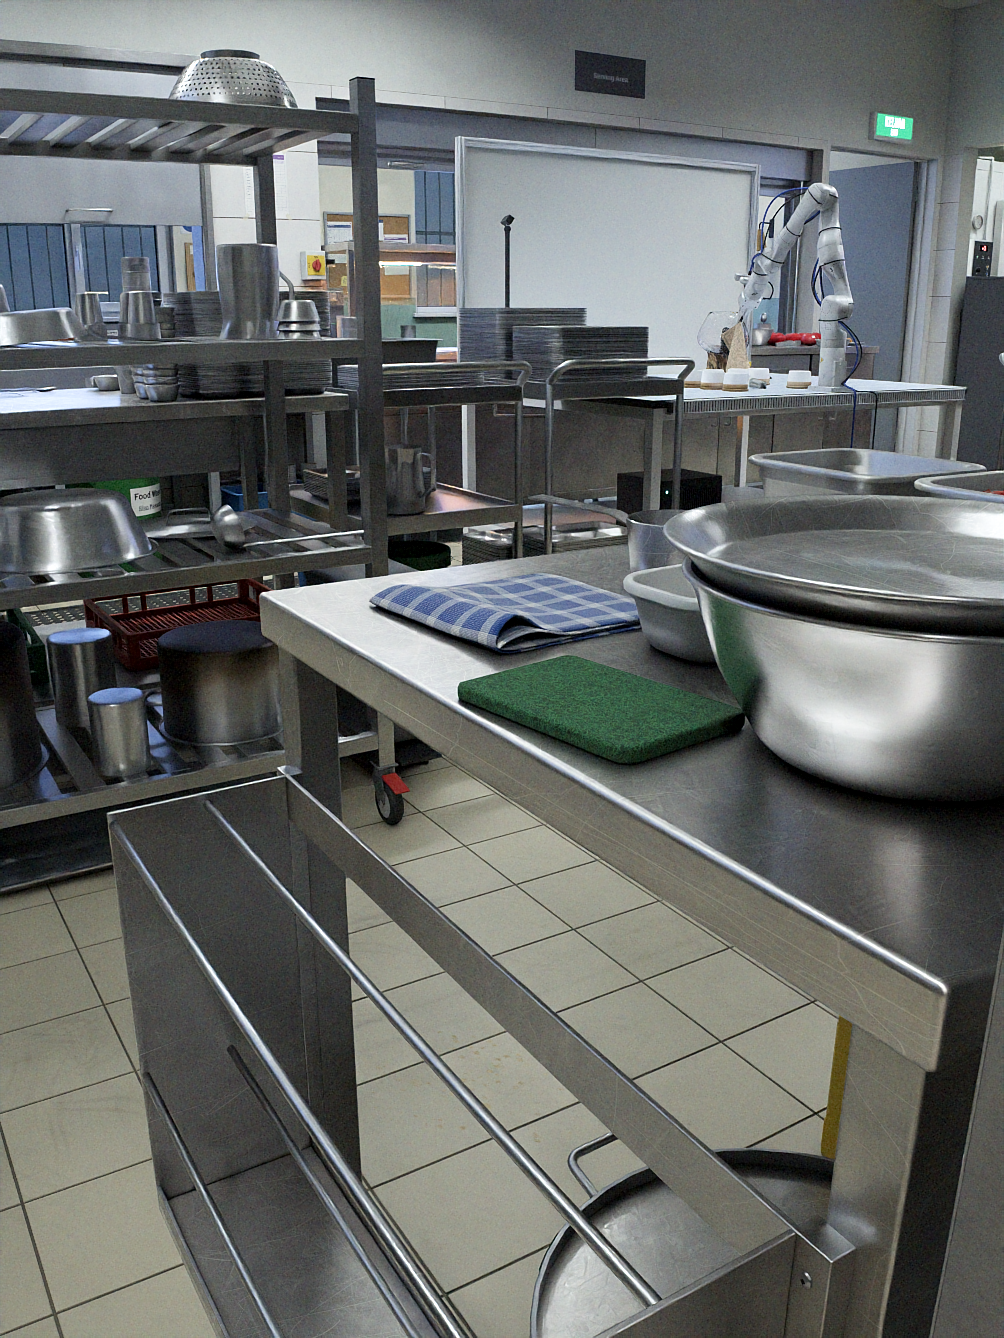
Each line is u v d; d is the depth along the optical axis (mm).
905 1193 442
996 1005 375
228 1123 1026
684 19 5993
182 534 2417
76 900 2167
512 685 685
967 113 7065
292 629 904
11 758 2168
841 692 505
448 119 5546
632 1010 1824
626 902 2162
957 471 948
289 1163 1058
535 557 1094
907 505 690
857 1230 468
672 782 571
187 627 2517
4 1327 1229
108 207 4751
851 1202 468
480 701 674
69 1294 1276
